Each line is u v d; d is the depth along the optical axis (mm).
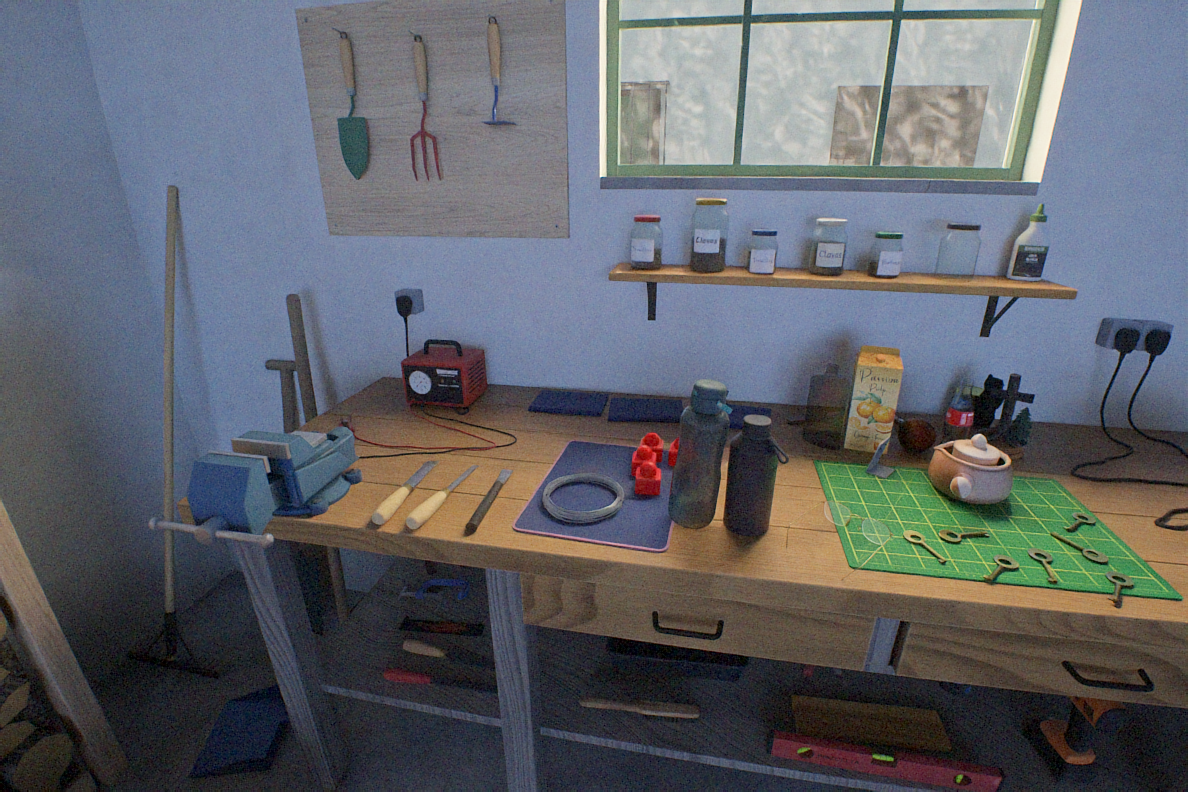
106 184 1588
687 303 1440
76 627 1582
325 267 1603
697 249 1261
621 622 950
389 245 1540
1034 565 844
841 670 1310
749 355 1458
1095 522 949
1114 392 1313
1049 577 818
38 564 1475
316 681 1280
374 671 1333
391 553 958
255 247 1624
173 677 1681
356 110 1404
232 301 1708
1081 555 865
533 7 1243
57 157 1451
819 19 1237
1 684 1143
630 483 1088
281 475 957
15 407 1401
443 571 1684
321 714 1304
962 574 828
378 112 1395
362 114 1405
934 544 899
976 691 1267
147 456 1783
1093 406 1334
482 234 1460
